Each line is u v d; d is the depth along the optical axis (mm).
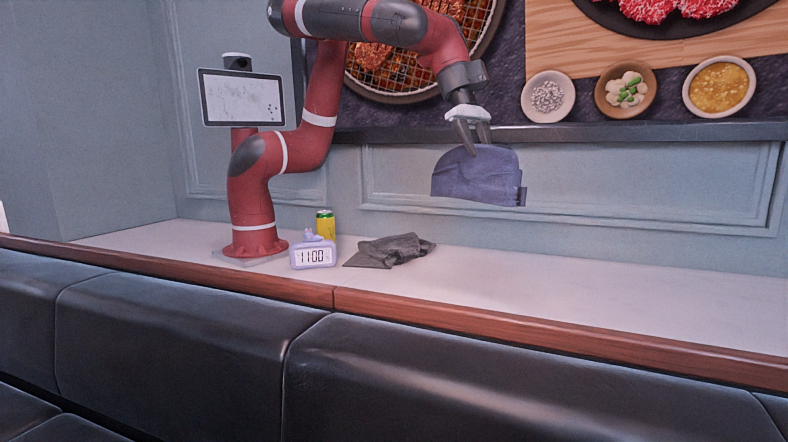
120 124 1670
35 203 1528
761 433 574
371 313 967
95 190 1601
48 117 1442
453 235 1382
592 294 953
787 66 897
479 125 878
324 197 1534
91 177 1585
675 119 998
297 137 1222
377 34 786
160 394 1005
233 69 1169
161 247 1426
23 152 1486
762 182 1006
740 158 1021
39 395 1460
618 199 1153
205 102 1122
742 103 942
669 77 988
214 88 1133
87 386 1125
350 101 1355
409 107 1275
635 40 1000
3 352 1309
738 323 800
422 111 1261
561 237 1239
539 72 1103
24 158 1492
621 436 596
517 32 1104
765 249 1039
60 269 1348
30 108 1407
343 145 1483
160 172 1847
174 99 1745
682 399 647
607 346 760
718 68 946
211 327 943
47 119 1440
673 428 589
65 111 1488
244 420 888
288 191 1625
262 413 866
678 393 661
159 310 1028
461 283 1037
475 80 837
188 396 960
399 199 1424
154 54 1775
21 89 1405
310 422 816
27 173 1506
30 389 1481
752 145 1006
